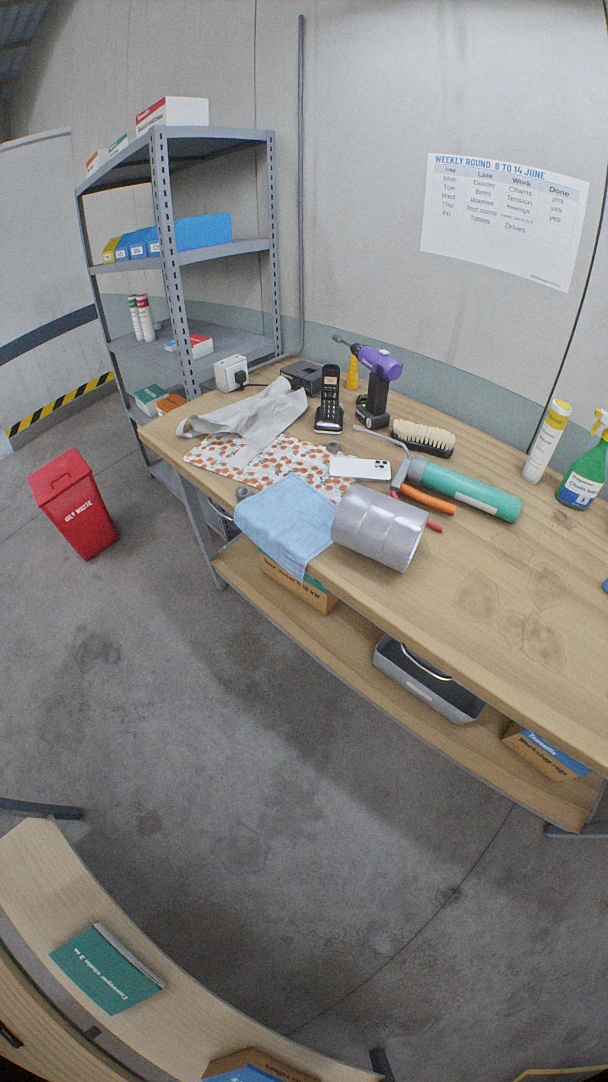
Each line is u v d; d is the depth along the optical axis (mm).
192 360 1076
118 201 1423
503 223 582
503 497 698
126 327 2301
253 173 884
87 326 2514
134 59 549
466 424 998
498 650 531
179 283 875
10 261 1596
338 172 734
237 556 1472
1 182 1067
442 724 1004
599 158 306
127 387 2996
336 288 1036
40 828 648
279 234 1019
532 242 568
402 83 417
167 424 988
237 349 1266
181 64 557
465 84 343
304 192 846
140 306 1278
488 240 638
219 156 869
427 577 636
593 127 253
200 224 804
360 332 1089
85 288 2282
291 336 1305
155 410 1731
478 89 338
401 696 1080
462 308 812
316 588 1195
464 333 855
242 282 1284
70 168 1425
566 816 709
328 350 1229
